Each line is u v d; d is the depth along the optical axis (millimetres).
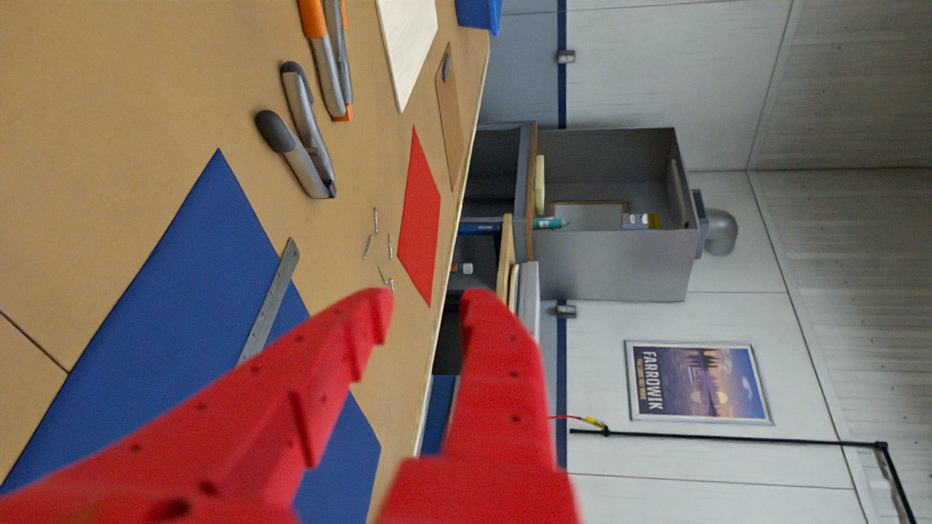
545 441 76
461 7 1564
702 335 3377
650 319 3498
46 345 327
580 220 3904
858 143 4078
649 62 3810
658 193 4035
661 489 2797
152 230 412
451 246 1511
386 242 958
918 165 4158
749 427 2961
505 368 90
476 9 1559
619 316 3539
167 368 426
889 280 3508
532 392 85
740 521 2656
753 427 2958
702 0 3488
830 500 2674
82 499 63
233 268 511
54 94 332
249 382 88
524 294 2929
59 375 335
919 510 2610
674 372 3227
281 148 575
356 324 106
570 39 3756
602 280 3484
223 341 497
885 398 2990
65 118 339
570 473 2907
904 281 3490
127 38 388
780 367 3176
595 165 4081
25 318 314
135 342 394
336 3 700
